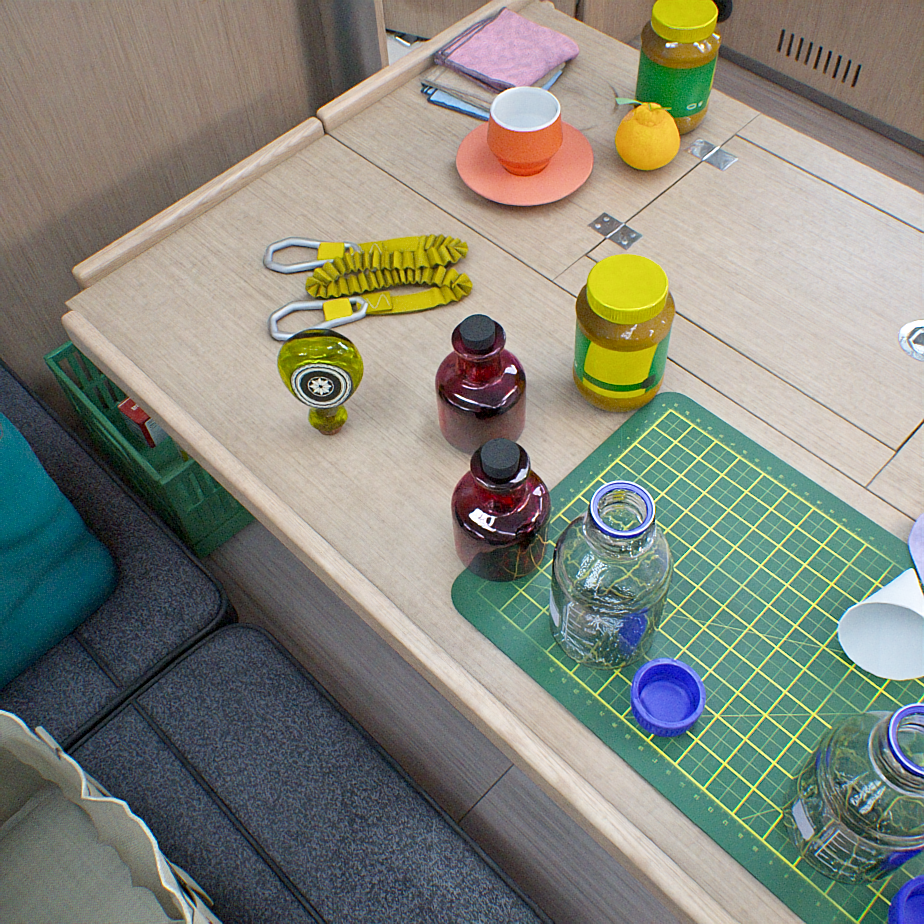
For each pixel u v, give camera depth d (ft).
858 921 2.217
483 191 3.530
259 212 3.613
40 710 3.494
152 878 2.525
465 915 3.059
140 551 3.839
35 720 3.475
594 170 3.659
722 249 3.406
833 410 3.011
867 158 7.124
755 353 3.144
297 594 5.373
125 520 3.932
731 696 2.517
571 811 2.401
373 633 5.226
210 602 3.748
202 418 3.100
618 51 4.057
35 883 3.155
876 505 2.817
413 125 3.849
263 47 5.438
